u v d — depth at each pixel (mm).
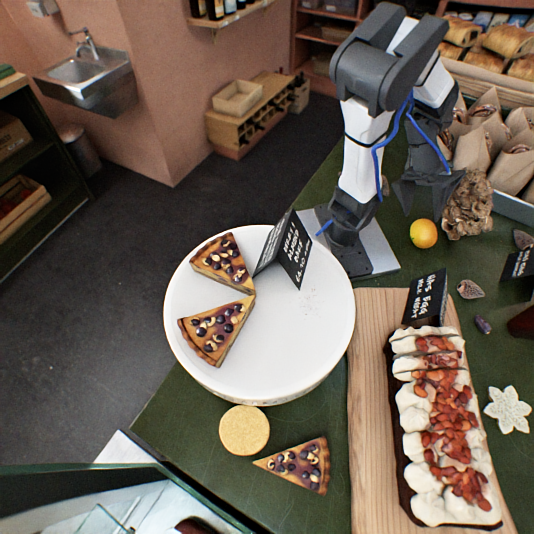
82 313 1623
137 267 1775
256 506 438
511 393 499
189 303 496
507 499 427
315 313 481
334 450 479
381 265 649
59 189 1927
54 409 1348
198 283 515
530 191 678
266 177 2141
